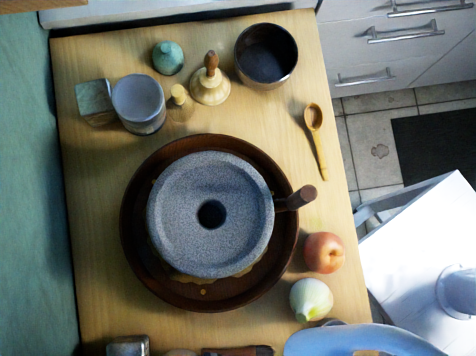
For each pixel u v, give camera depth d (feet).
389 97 6.079
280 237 2.887
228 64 3.092
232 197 2.378
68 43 3.054
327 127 3.067
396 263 3.403
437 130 6.039
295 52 2.898
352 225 2.983
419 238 3.438
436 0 3.562
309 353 1.564
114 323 2.820
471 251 3.445
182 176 2.360
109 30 3.313
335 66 4.612
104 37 3.073
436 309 3.371
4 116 2.153
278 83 2.882
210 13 3.296
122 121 2.800
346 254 2.954
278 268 2.793
